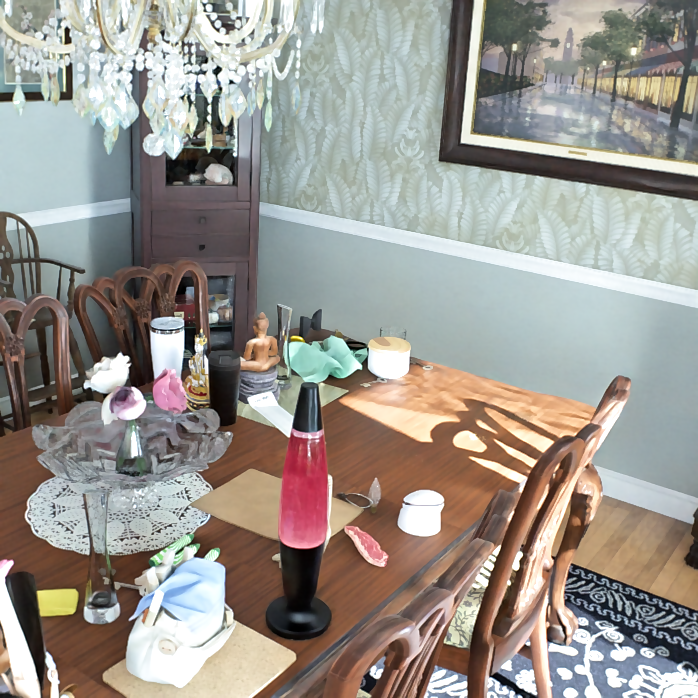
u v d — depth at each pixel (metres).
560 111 3.290
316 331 2.900
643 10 3.026
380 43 3.679
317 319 2.876
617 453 3.513
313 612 1.442
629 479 3.497
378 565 1.619
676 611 2.824
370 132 3.816
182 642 1.244
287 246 4.245
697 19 2.931
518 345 3.654
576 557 3.112
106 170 4.009
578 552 3.145
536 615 2.134
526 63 3.320
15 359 2.298
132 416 1.650
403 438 2.156
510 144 3.430
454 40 3.429
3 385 3.824
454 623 1.979
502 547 1.811
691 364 3.252
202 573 1.364
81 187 3.916
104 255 4.124
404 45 3.617
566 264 3.431
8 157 3.568
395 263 3.909
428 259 3.805
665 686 2.474
